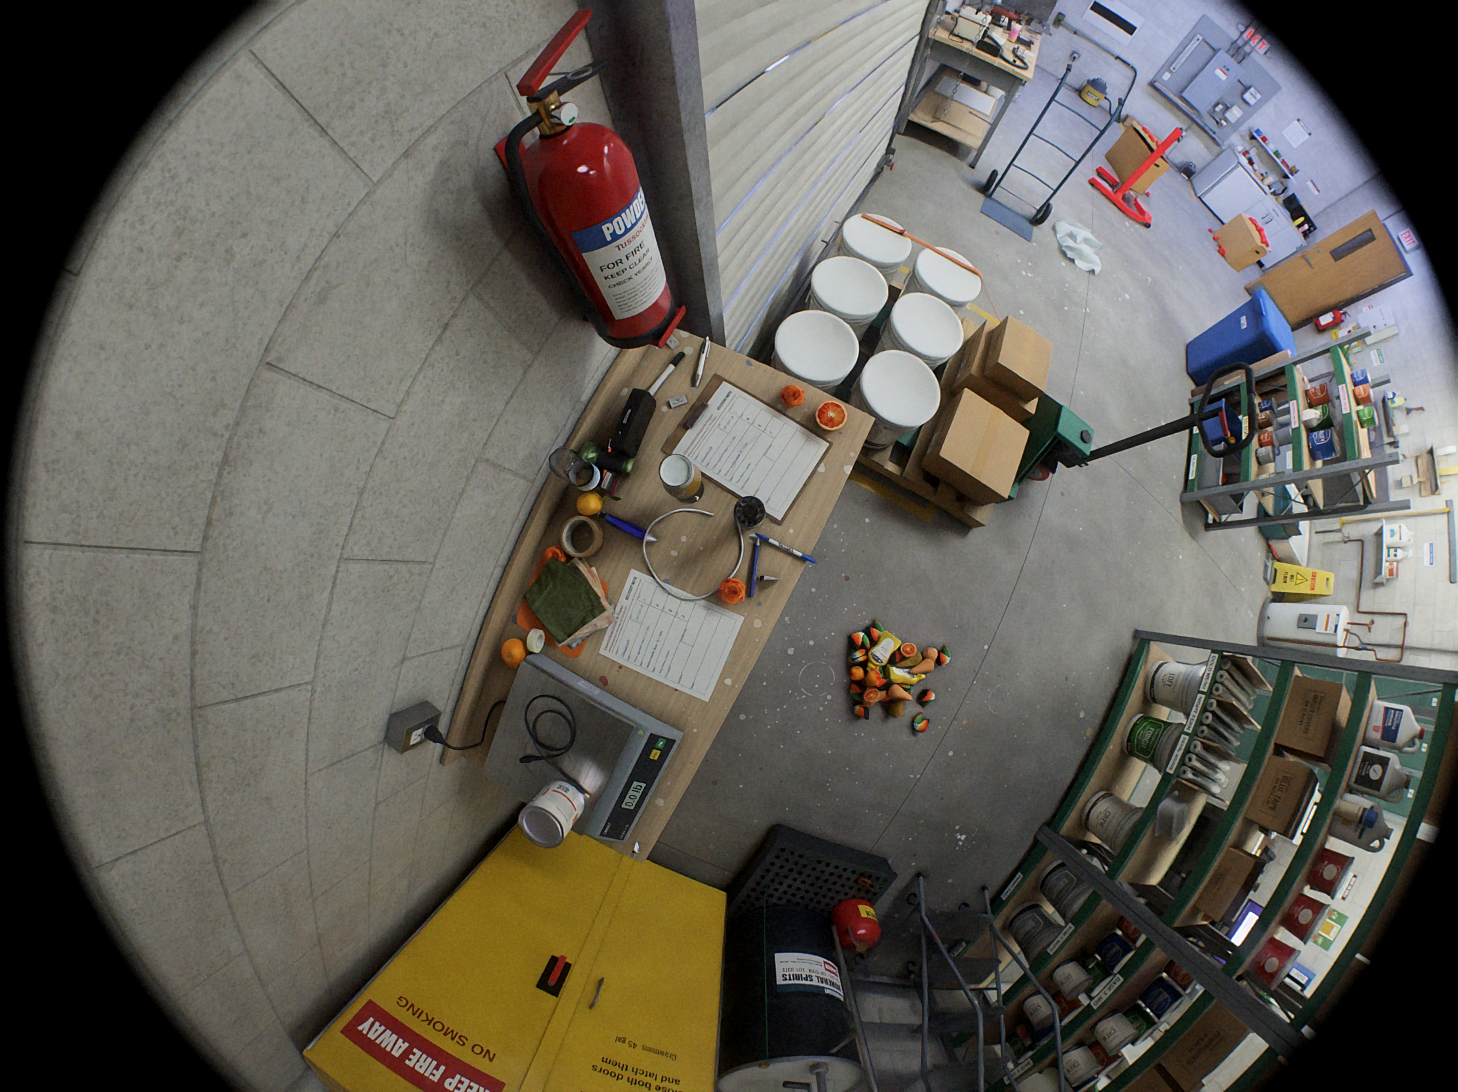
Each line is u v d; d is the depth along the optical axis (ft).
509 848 4.270
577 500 2.853
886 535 5.941
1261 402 4.082
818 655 5.879
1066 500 5.962
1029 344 4.536
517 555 2.716
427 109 0.572
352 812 1.622
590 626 2.912
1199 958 1.537
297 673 1.127
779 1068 2.398
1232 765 4.938
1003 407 5.221
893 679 5.558
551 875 4.226
